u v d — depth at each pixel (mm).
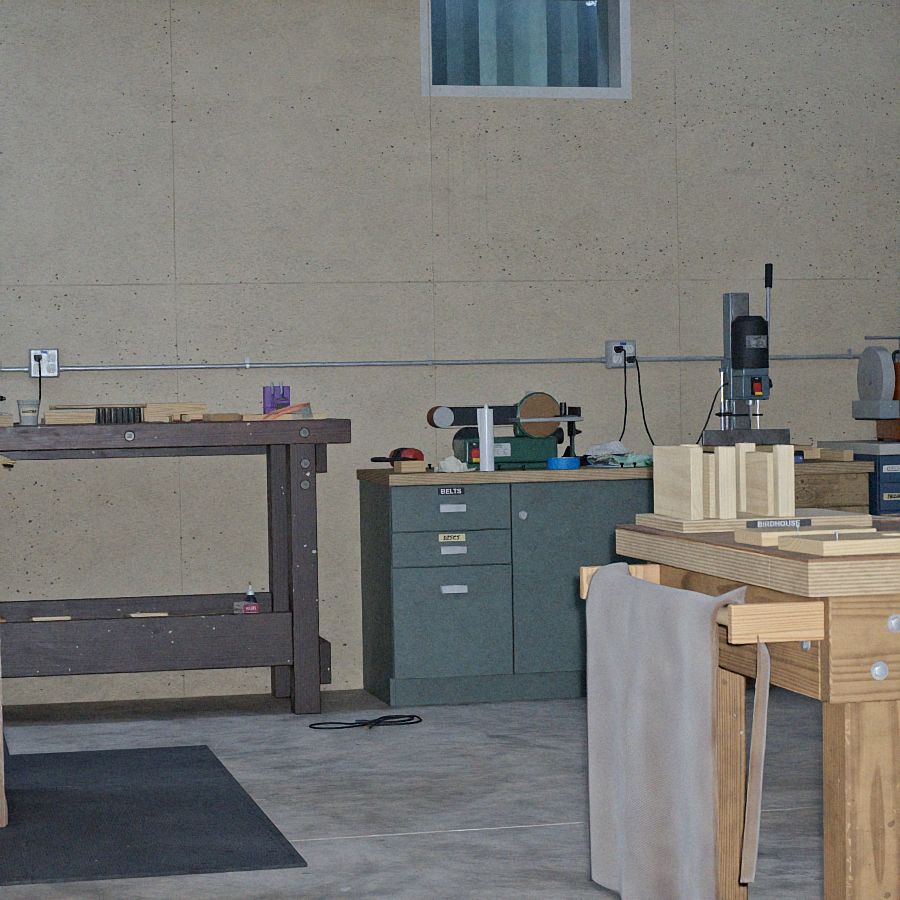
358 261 8362
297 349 8320
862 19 8785
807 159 8747
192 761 6763
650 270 8615
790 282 8743
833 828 3188
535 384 8525
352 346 8365
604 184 8567
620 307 8592
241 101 8251
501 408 8150
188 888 5077
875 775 3148
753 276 8709
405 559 7844
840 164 8778
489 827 5723
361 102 8350
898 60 8822
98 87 8134
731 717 3761
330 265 8339
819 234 8765
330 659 7783
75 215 8127
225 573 8280
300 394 8326
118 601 8070
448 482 7846
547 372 8534
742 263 8698
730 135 8674
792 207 8738
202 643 7695
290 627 7761
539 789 6248
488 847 5474
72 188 8122
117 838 5613
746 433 8482
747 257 8702
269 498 8193
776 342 8736
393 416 8406
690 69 8632
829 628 3089
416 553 7852
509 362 8481
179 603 8119
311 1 8300
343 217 8346
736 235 8689
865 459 8350
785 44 8716
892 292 8839
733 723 3762
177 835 5640
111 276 8161
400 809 5989
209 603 8143
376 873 5203
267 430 7677
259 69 8263
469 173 8448
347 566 8381
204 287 8238
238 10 8240
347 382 8364
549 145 8515
